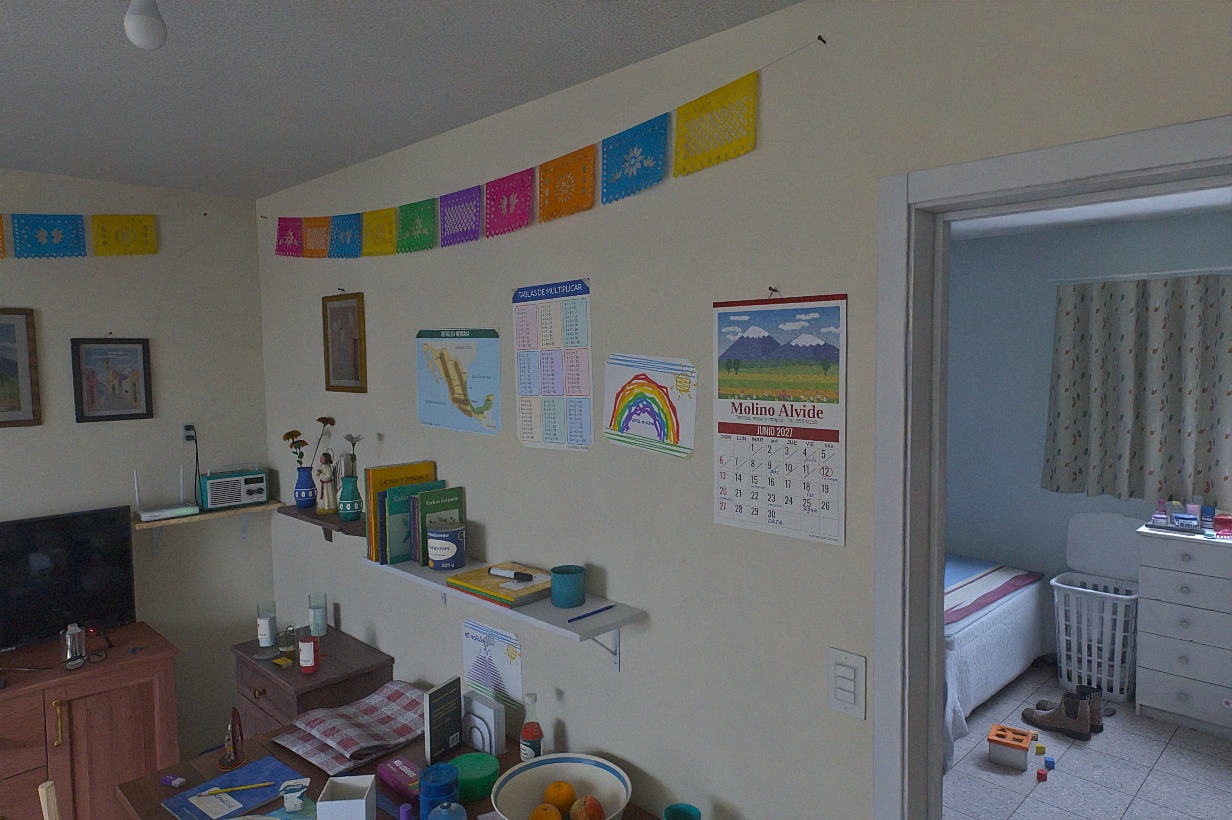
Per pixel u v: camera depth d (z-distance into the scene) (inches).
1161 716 152.40
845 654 57.90
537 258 79.96
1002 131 48.51
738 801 66.04
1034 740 145.25
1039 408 178.99
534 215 79.88
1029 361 179.84
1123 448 164.09
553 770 75.01
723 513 65.01
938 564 56.35
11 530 102.85
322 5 57.16
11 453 107.62
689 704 69.20
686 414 67.35
